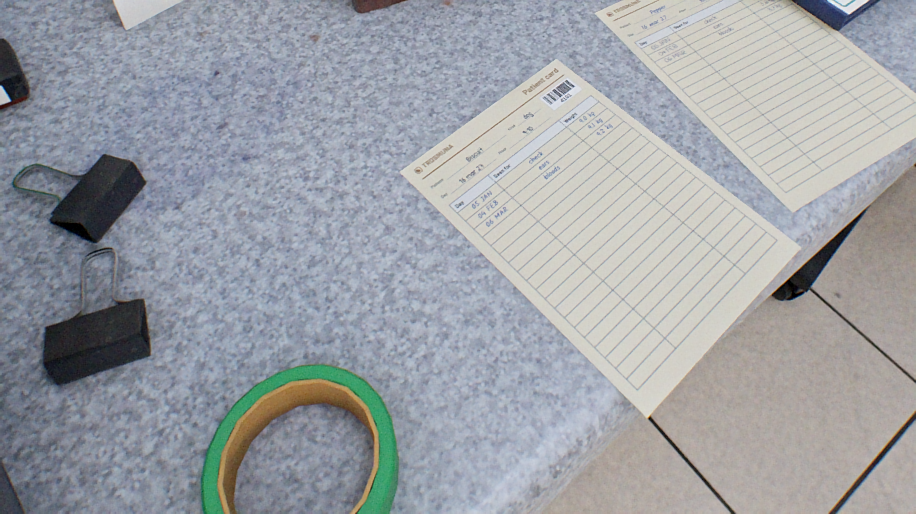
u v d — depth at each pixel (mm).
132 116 414
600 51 453
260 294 354
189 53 442
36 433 317
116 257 359
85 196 365
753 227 383
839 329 1161
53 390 327
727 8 478
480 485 308
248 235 372
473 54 449
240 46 447
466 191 390
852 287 1203
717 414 1079
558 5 476
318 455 313
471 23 464
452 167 399
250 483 307
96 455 312
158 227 374
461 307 353
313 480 308
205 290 355
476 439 318
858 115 429
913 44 465
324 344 340
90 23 454
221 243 369
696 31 465
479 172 397
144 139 405
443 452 315
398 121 417
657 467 1035
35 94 421
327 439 317
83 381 329
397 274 362
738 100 433
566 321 349
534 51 452
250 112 418
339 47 449
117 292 349
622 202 389
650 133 416
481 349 341
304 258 365
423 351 340
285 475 309
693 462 1040
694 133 418
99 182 370
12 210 378
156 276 358
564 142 411
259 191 387
